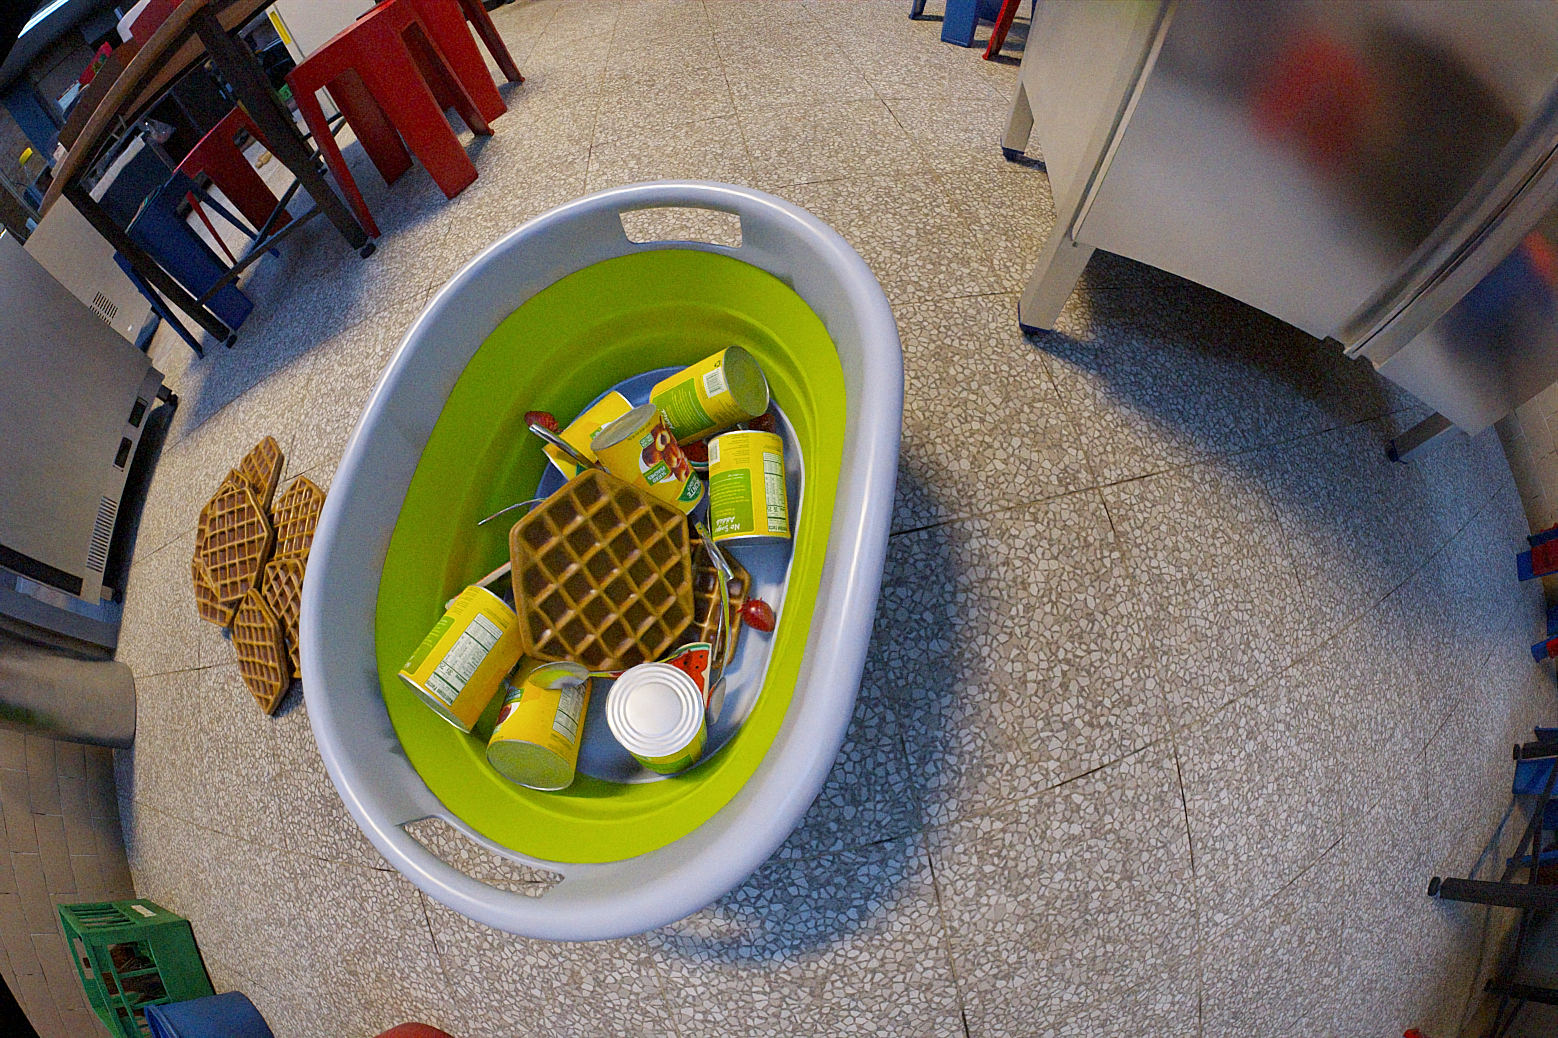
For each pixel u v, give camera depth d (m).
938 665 0.501
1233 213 0.332
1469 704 0.412
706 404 0.483
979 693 0.491
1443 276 0.233
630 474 0.462
